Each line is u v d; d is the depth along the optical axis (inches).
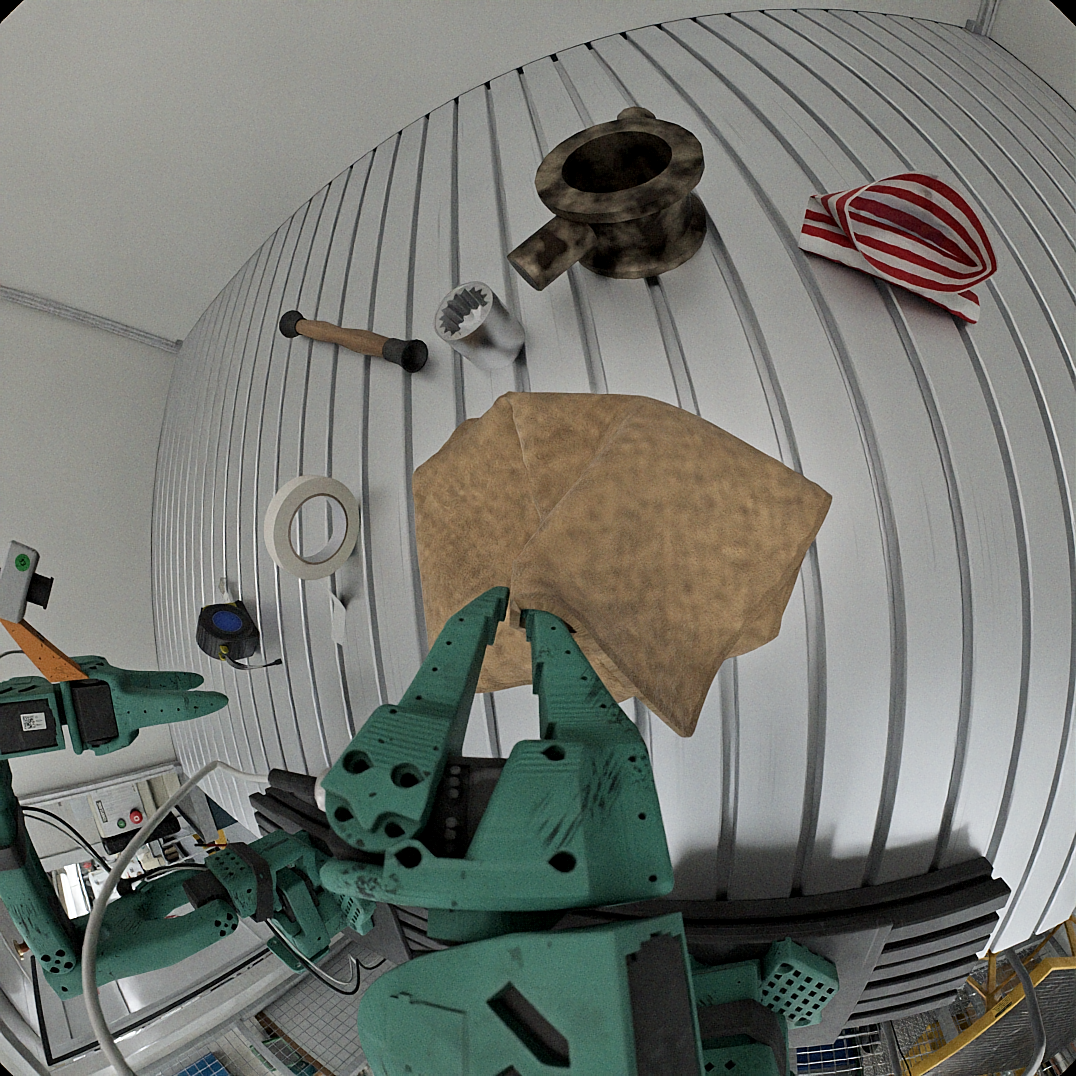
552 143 9.61
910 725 5.37
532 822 2.13
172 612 20.27
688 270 7.79
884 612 5.90
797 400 6.81
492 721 9.70
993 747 4.24
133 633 21.16
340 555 11.04
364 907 8.31
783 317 6.89
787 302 6.83
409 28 7.61
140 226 12.40
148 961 2.74
